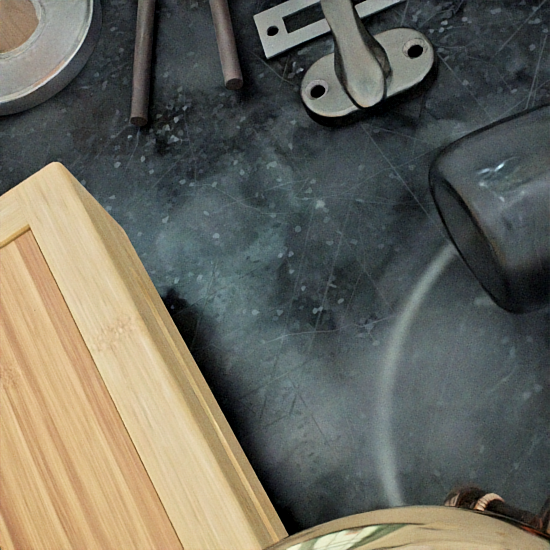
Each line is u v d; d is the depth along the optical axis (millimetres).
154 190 419
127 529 288
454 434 343
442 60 403
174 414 295
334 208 391
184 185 415
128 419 299
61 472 301
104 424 303
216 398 374
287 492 353
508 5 404
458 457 340
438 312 362
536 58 391
